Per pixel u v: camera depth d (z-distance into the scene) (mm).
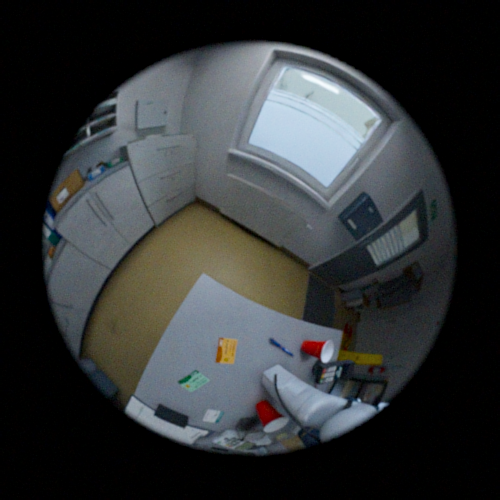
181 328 174
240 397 85
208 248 1098
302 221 904
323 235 980
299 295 1177
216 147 693
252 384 125
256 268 1182
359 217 536
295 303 1096
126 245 556
